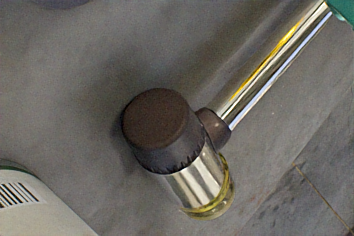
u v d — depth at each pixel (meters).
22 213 0.245
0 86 0.256
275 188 2.554
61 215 0.255
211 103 0.332
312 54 0.403
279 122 0.416
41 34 0.258
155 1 0.291
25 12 0.248
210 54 0.335
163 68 0.316
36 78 0.267
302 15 0.339
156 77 0.316
